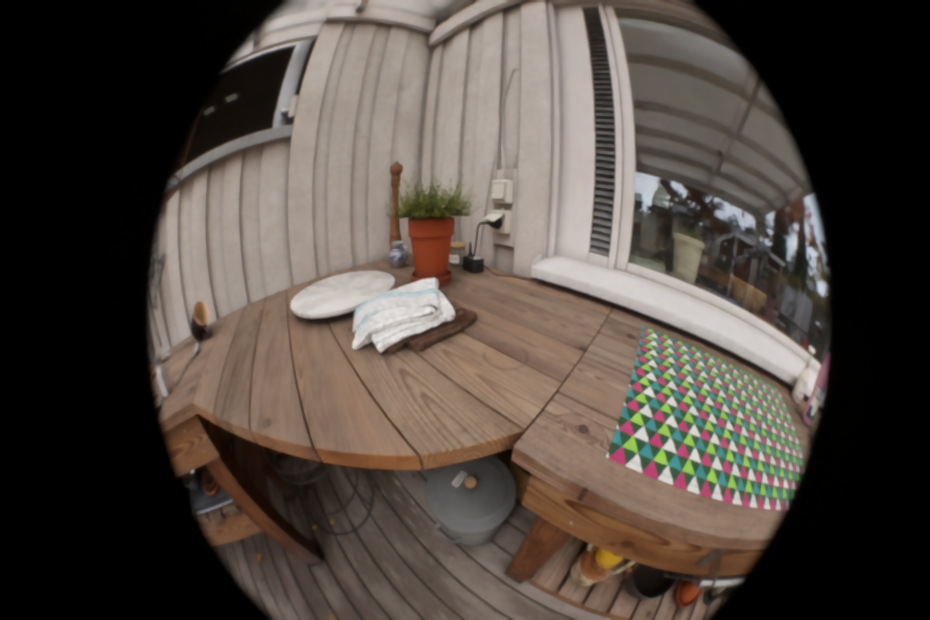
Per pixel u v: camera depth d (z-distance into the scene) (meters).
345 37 0.424
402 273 0.858
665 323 0.572
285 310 0.517
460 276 0.837
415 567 0.597
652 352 0.424
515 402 0.310
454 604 0.467
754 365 0.327
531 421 0.280
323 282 0.646
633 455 0.214
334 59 0.471
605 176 0.651
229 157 0.298
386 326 0.398
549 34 0.477
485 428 0.268
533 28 0.485
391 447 0.226
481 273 0.885
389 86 0.776
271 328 0.414
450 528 0.592
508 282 0.801
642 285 0.622
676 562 0.125
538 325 0.522
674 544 0.134
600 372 0.370
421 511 0.860
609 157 0.614
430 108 0.973
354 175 0.874
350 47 0.480
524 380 0.353
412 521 0.803
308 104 0.503
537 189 0.758
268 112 0.829
